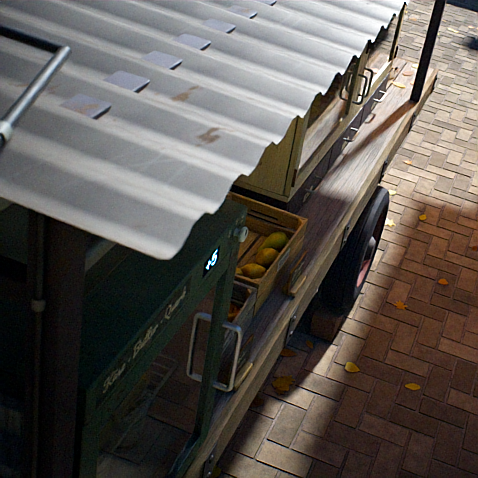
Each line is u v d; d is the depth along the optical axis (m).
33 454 0.919
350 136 3.073
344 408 3.231
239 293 2.025
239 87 0.920
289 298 2.188
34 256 0.809
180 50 0.944
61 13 0.963
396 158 5.271
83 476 1.065
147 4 1.079
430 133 5.718
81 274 0.850
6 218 1.348
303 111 0.906
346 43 1.118
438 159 5.381
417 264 4.236
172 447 1.484
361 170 2.915
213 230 1.334
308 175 2.563
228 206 1.407
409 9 8.285
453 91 6.526
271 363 2.066
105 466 1.165
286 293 2.176
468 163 5.426
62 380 0.886
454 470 3.071
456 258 4.366
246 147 0.785
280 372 3.332
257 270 2.163
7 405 0.992
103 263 1.299
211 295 1.421
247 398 1.905
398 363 3.532
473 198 5.004
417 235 4.490
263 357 1.970
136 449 1.281
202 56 0.941
